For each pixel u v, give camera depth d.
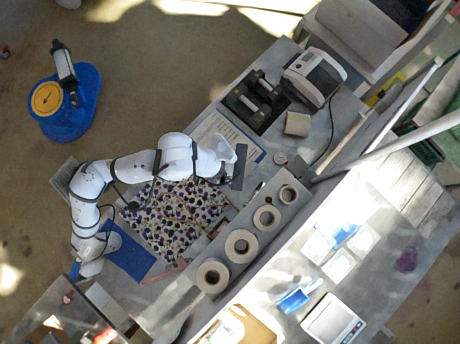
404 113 2.172
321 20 1.459
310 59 1.397
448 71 1.543
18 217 2.319
